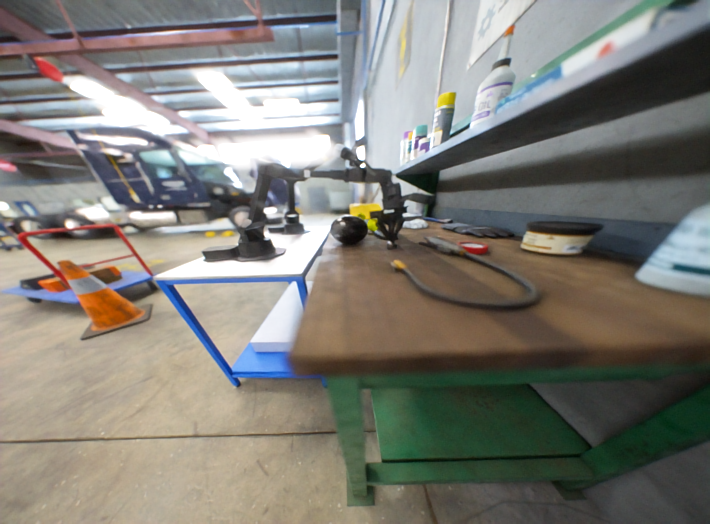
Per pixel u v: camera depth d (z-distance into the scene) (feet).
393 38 5.918
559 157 1.752
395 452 1.697
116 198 16.953
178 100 30.648
